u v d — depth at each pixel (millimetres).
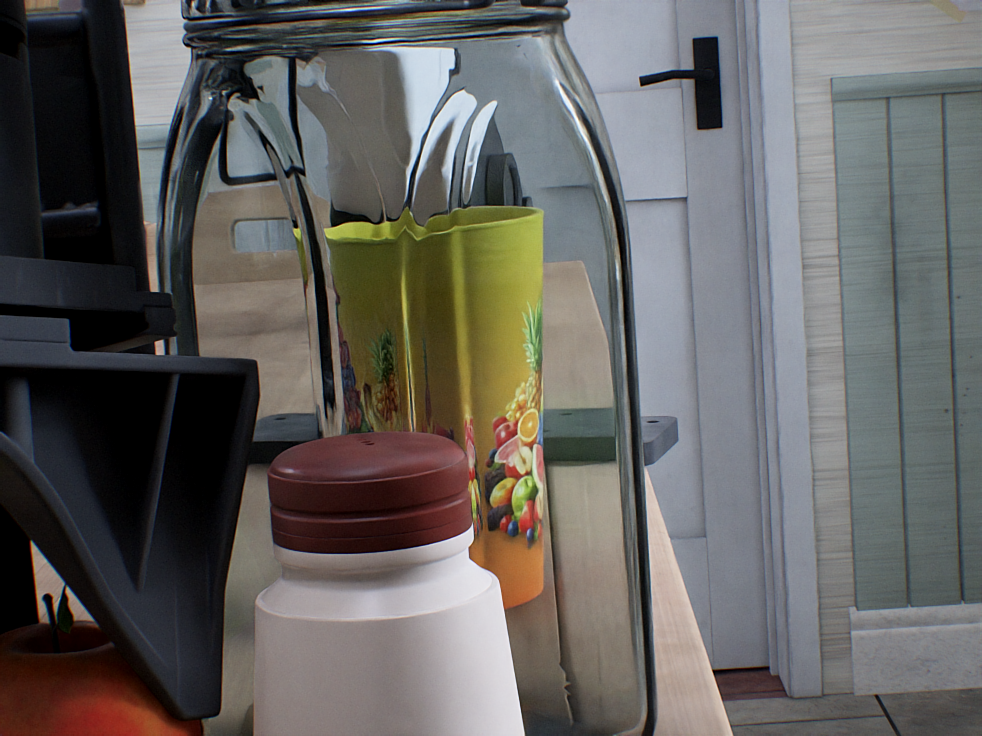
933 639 3689
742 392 3811
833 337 3638
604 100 3744
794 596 3683
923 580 3686
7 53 513
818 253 3619
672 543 3849
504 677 426
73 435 487
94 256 1140
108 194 1113
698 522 3858
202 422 513
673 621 709
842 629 3706
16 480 465
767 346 3682
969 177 3592
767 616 3856
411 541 413
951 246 3608
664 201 3780
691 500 3853
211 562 510
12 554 557
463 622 416
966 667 3695
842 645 3710
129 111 1107
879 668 3697
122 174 1110
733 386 3810
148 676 497
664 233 3788
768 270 3623
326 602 414
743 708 3677
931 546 3678
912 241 3607
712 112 3740
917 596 3690
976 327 3626
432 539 416
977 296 3619
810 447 3648
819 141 3593
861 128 3582
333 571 414
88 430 490
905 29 3567
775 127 3575
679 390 3826
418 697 411
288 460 421
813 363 3644
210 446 511
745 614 3866
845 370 3640
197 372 493
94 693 494
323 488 412
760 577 3857
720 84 3738
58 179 1118
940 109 3577
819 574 3693
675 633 695
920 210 3600
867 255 3611
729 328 3796
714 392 3812
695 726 601
